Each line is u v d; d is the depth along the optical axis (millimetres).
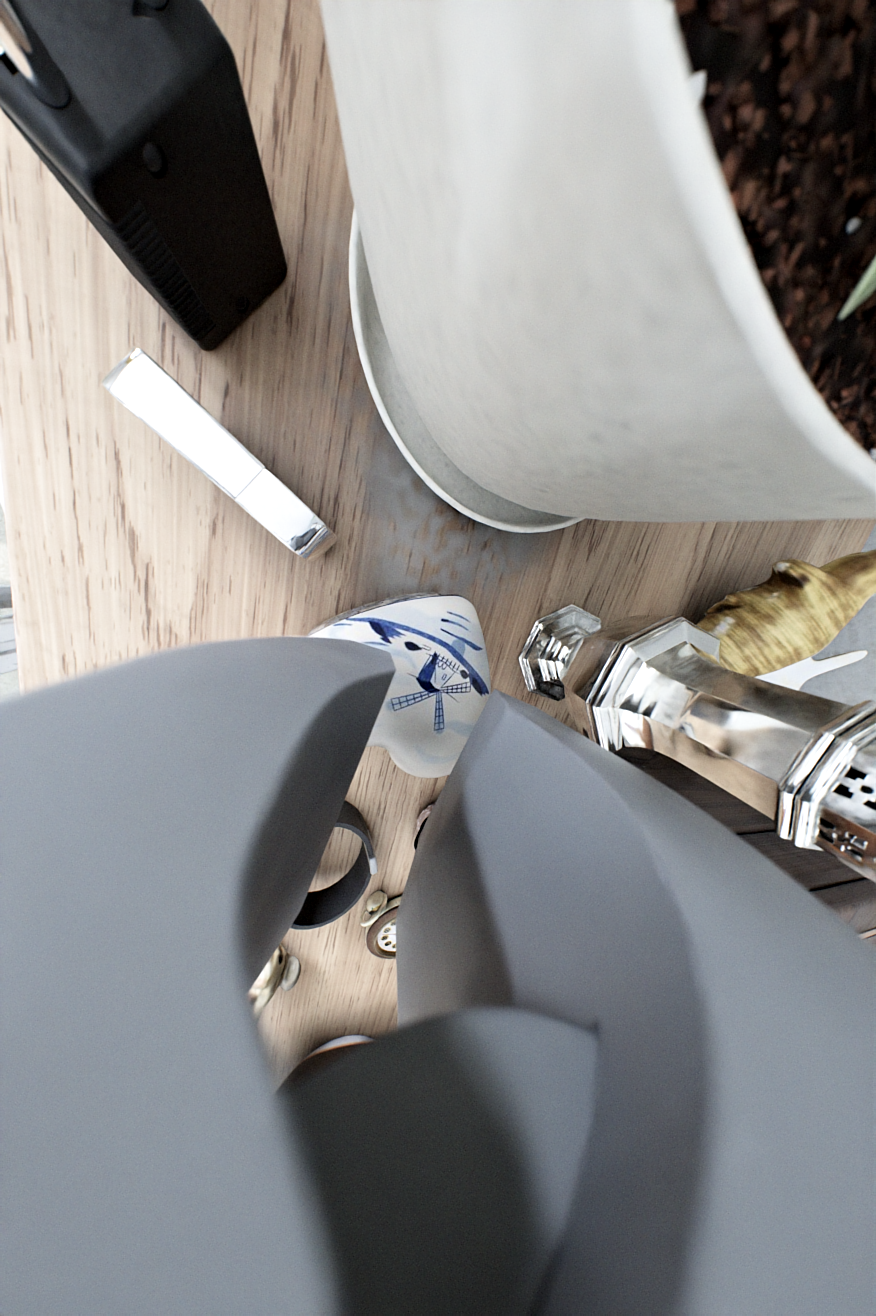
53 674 111
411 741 107
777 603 147
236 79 58
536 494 73
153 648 118
